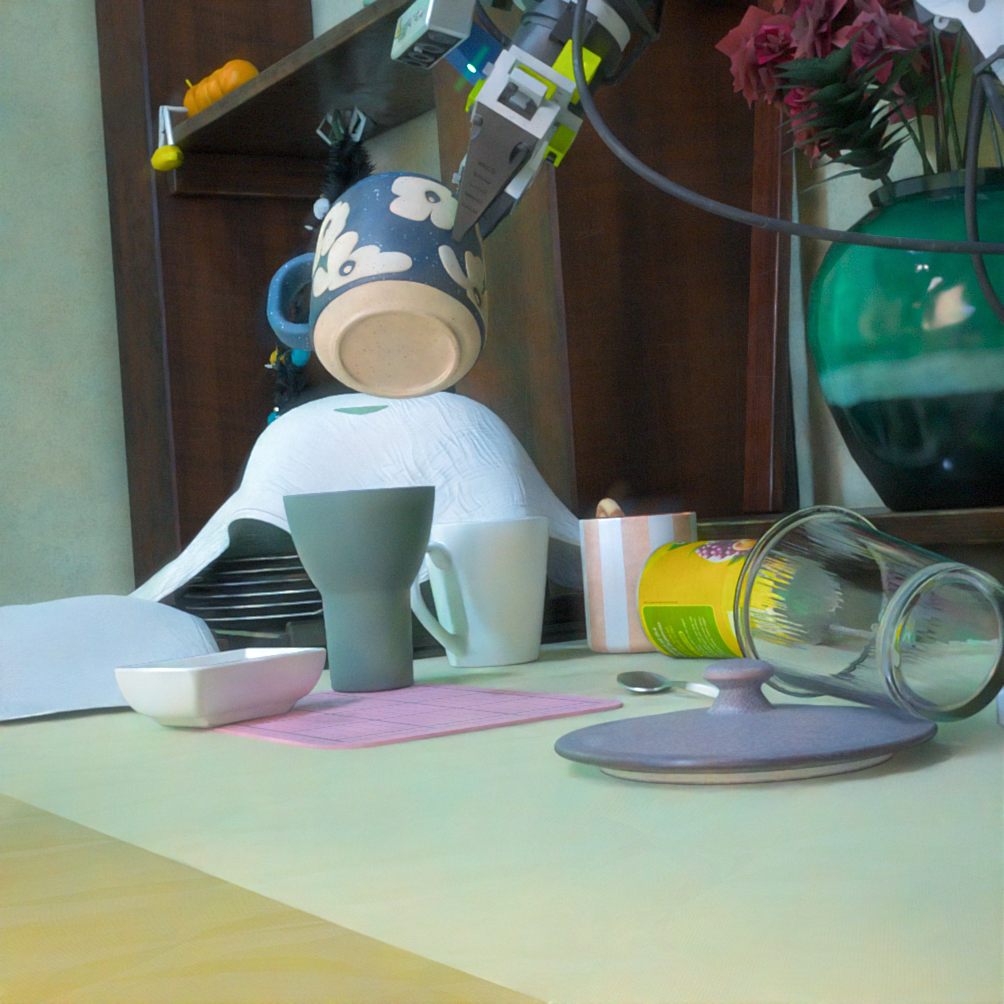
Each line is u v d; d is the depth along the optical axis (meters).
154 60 2.493
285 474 1.312
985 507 1.231
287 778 0.714
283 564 1.490
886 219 1.272
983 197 1.249
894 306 1.238
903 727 0.652
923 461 1.263
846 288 1.274
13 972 0.420
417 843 0.553
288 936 0.439
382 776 0.701
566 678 1.042
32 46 2.603
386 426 1.312
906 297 1.233
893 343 1.242
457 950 0.414
